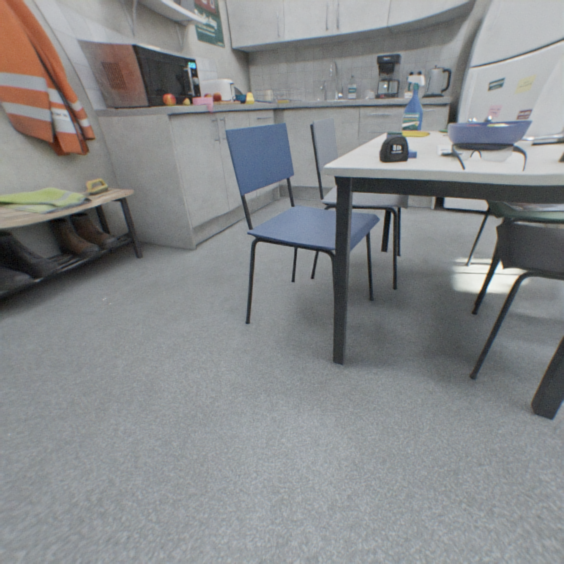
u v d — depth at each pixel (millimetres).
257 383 1126
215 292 1698
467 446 889
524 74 2210
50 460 919
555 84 1130
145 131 1917
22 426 1024
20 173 1731
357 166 819
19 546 793
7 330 1466
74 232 1828
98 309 1588
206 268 1960
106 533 764
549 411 954
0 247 1590
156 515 771
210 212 2314
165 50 2420
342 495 788
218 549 710
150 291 1732
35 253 1653
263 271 1897
